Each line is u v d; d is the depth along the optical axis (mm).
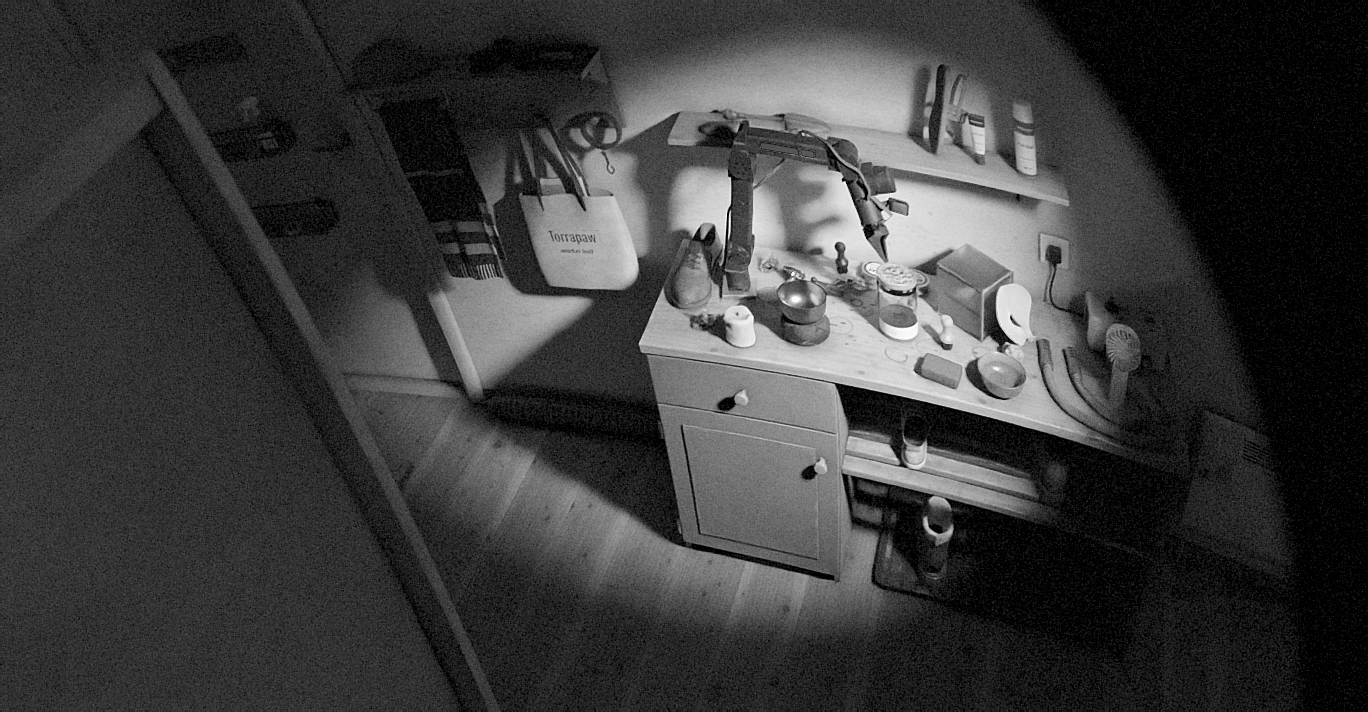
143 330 697
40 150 543
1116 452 1285
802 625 2256
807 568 2276
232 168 2922
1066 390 1390
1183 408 1369
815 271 1888
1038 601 1905
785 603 2313
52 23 2538
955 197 1500
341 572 955
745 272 1900
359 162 2637
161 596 784
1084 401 1355
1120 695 1660
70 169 568
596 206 2155
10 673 691
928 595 2074
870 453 1934
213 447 784
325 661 971
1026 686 1835
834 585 2263
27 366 632
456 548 2932
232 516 821
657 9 1599
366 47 2154
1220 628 1517
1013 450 1725
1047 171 1217
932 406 1866
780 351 1814
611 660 2483
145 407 720
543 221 2293
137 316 689
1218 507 1399
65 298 638
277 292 738
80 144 567
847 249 1854
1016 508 1660
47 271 620
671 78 1754
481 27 1918
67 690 735
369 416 3449
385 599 1024
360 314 3277
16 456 647
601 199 2133
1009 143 1266
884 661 2087
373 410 3458
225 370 771
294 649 929
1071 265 1381
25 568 678
